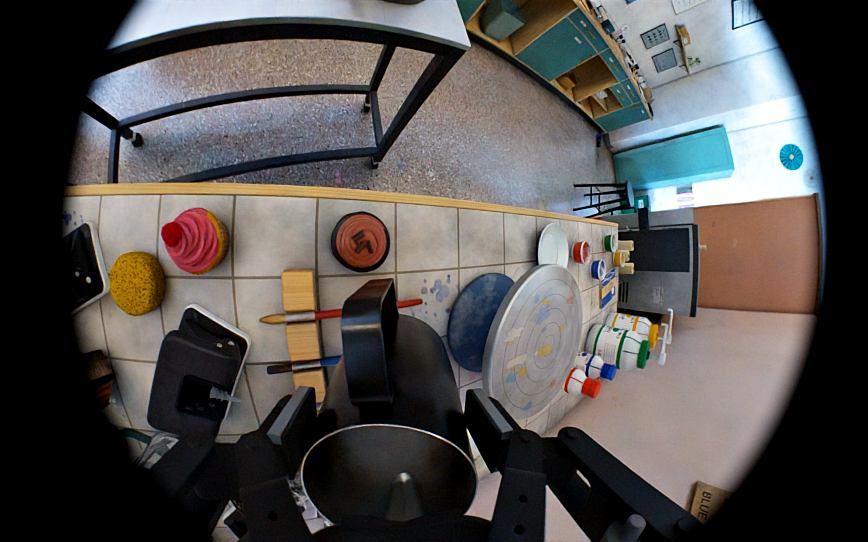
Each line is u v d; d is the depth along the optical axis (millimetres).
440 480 88
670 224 851
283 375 198
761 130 1217
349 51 1070
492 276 346
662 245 772
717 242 955
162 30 107
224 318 170
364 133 1126
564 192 2147
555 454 54
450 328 305
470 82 1550
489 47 1675
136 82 409
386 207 277
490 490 312
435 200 314
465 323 309
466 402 99
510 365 212
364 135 1126
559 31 1339
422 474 97
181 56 546
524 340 224
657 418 377
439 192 1357
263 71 821
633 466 272
